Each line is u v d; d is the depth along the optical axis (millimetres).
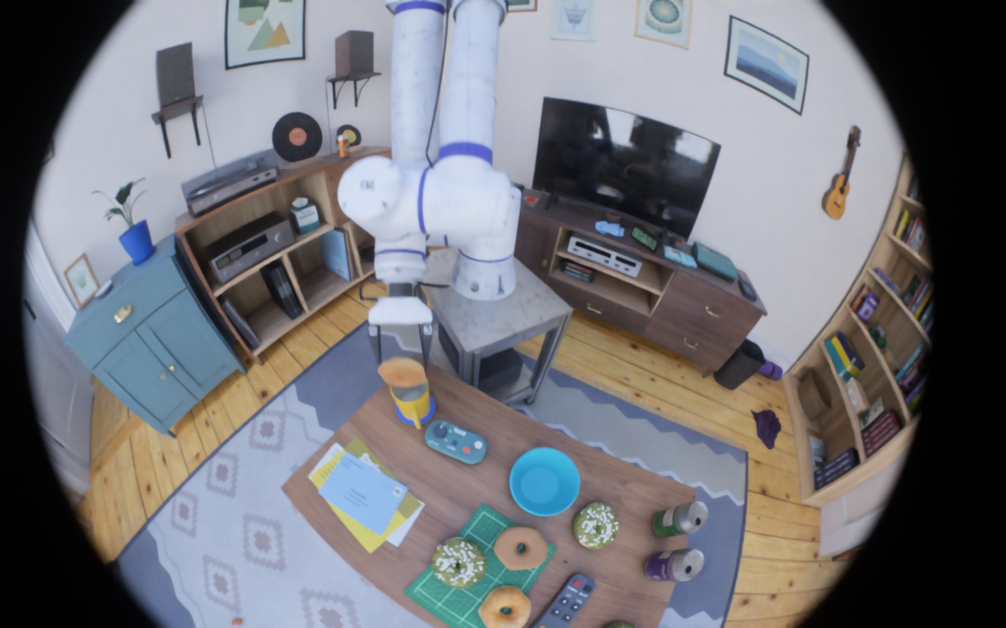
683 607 317
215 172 776
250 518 528
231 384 953
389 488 423
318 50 873
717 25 447
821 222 582
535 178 1328
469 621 232
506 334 636
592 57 941
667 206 1017
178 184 622
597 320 1495
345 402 1002
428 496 424
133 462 398
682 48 651
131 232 386
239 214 972
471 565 299
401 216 347
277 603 316
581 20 818
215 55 446
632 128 914
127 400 386
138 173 406
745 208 903
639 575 271
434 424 528
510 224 624
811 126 398
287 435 834
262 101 804
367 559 307
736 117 693
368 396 1039
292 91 910
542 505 405
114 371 338
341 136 1041
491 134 351
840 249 525
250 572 366
